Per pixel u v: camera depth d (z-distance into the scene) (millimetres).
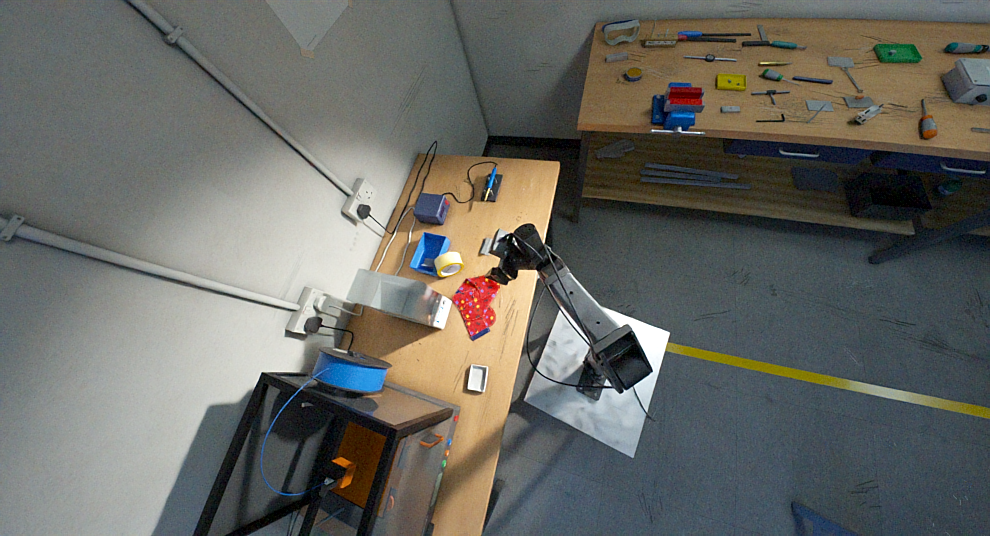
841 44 1017
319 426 834
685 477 1319
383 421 559
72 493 462
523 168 1224
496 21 1466
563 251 1887
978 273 1337
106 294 486
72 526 464
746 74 1053
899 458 1162
